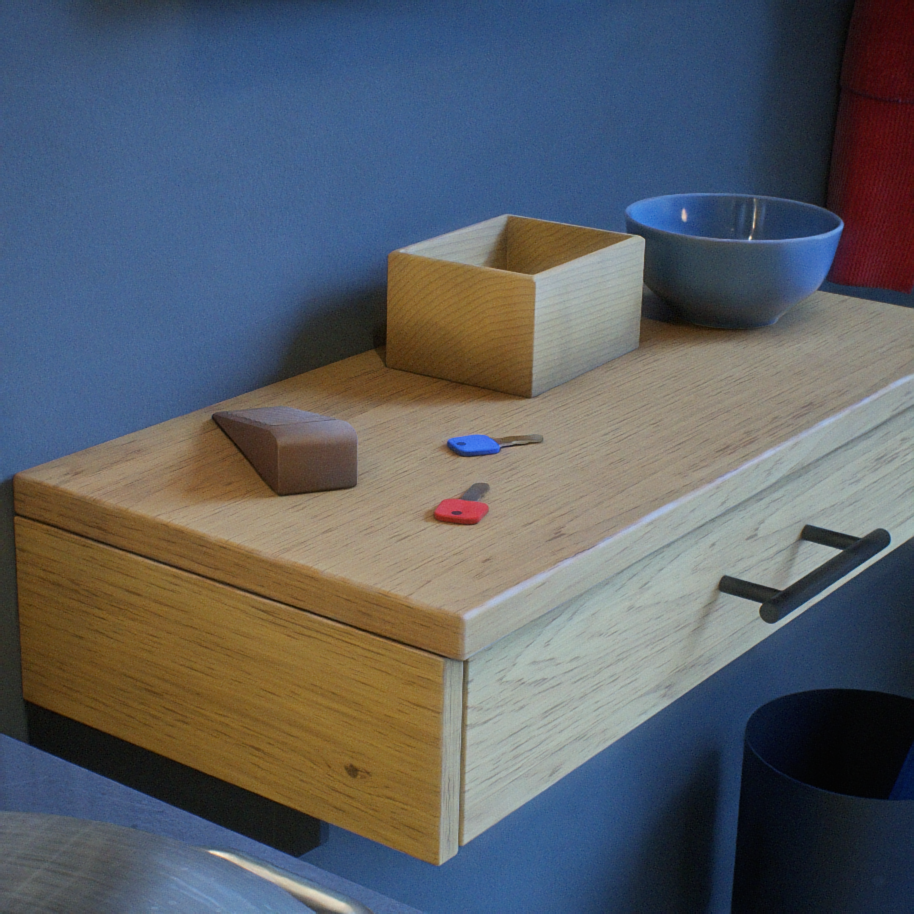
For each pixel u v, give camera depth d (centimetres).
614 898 167.3
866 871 160.2
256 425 101.6
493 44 127.3
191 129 106.7
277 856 67.3
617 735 102.0
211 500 98.2
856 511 121.0
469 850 146.4
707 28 148.8
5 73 95.6
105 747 102.6
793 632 185.6
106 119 101.6
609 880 165.8
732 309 127.1
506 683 92.0
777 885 164.5
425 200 125.0
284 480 98.7
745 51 154.3
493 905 151.0
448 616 86.5
